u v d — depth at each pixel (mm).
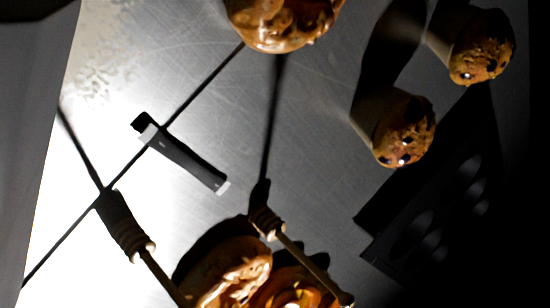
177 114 370
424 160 684
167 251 453
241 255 485
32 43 62
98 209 374
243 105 406
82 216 369
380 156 481
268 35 339
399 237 749
